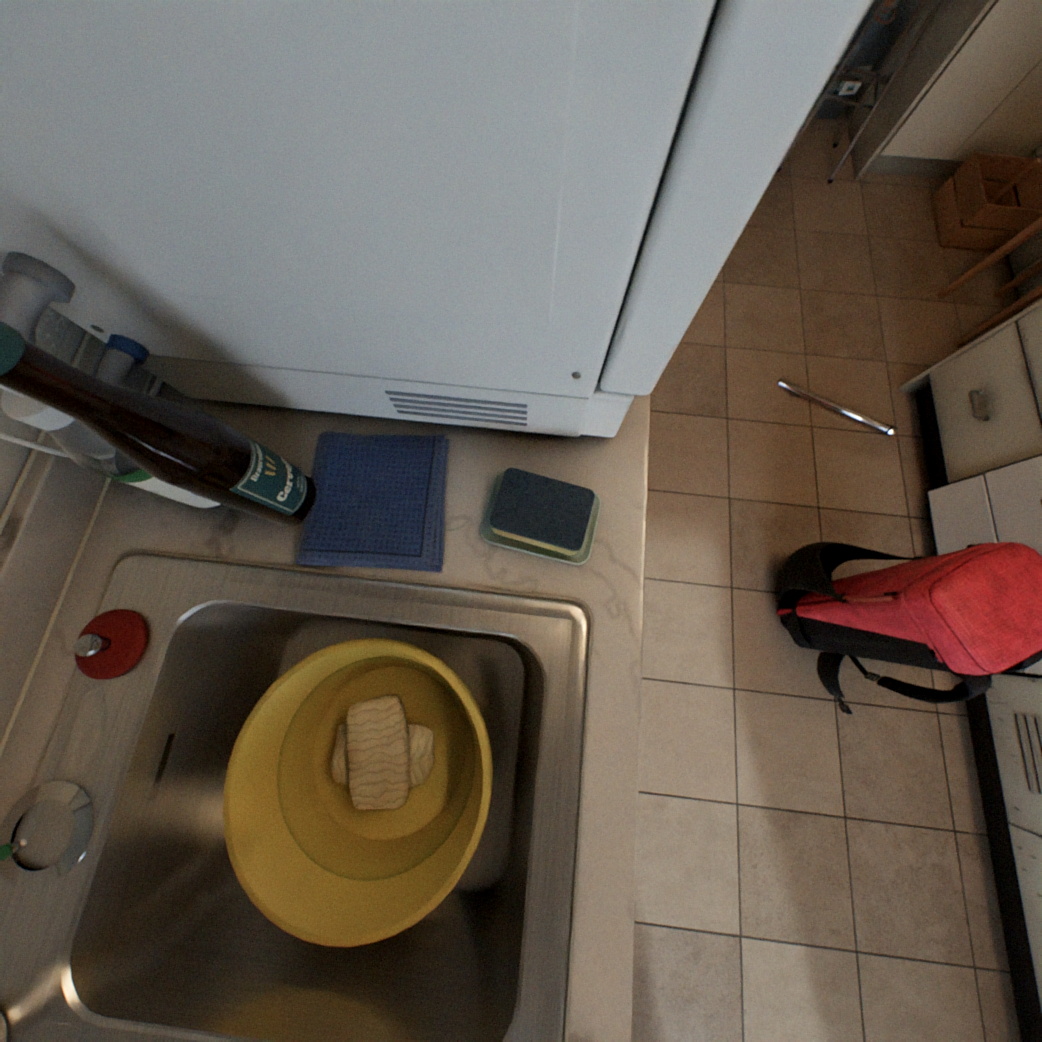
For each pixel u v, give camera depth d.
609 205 0.173
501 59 0.130
